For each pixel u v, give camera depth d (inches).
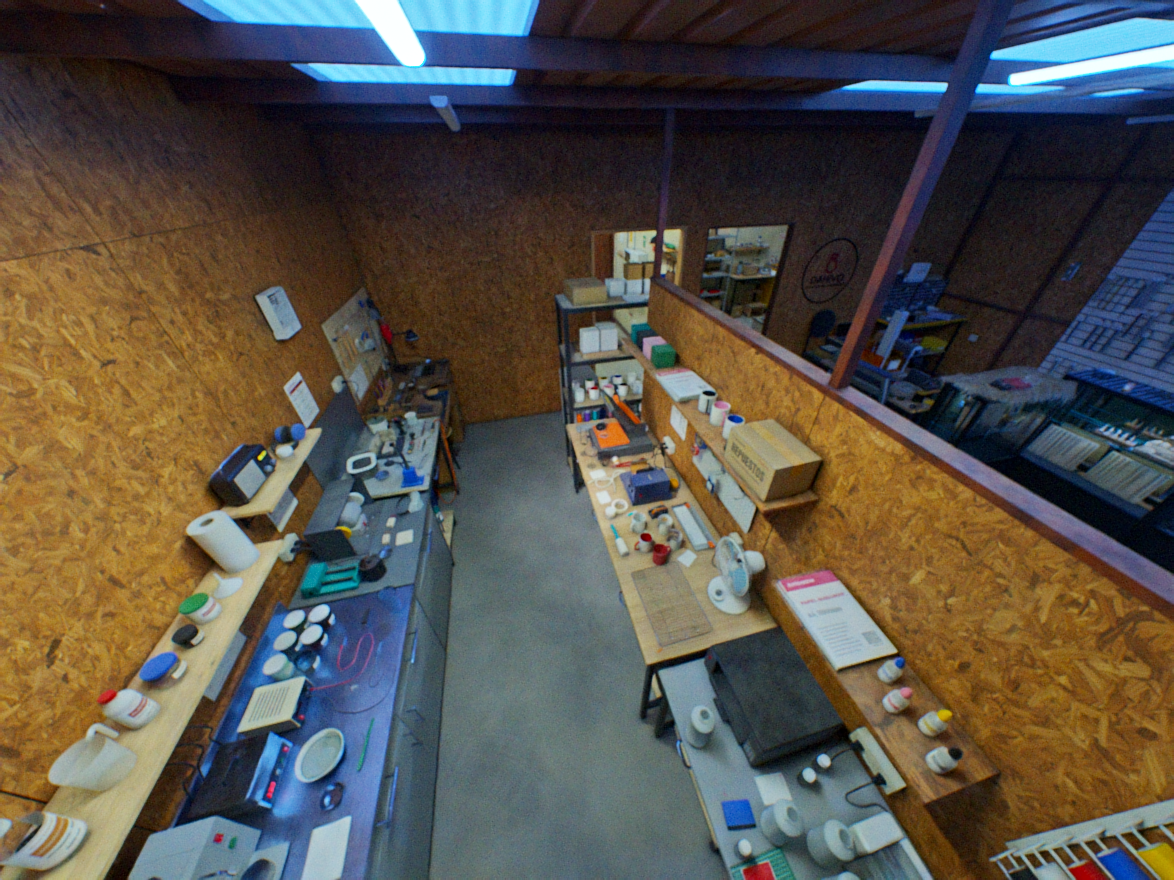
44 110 44.76
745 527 74.93
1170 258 134.33
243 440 68.33
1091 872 29.72
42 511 38.93
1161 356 139.37
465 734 83.00
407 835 58.99
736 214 159.15
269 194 88.44
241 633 61.26
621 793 74.74
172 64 57.32
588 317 169.29
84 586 41.47
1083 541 29.63
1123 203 143.41
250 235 79.20
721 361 75.89
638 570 79.37
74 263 45.43
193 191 65.63
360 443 113.84
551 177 136.01
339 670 63.51
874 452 45.58
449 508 139.09
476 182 131.58
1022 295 175.30
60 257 44.07
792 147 149.57
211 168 70.85
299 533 80.04
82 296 45.74
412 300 148.01
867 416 45.65
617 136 133.78
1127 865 27.66
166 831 41.32
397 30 31.20
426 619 83.56
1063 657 31.37
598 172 138.61
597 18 43.18
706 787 53.36
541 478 151.87
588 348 115.56
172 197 61.06
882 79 60.33
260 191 85.10
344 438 106.06
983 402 118.59
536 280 154.93
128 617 45.30
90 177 48.82
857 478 48.52
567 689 89.89
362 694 60.52
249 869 44.14
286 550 72.77
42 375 40.67
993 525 34.79
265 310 78.79
